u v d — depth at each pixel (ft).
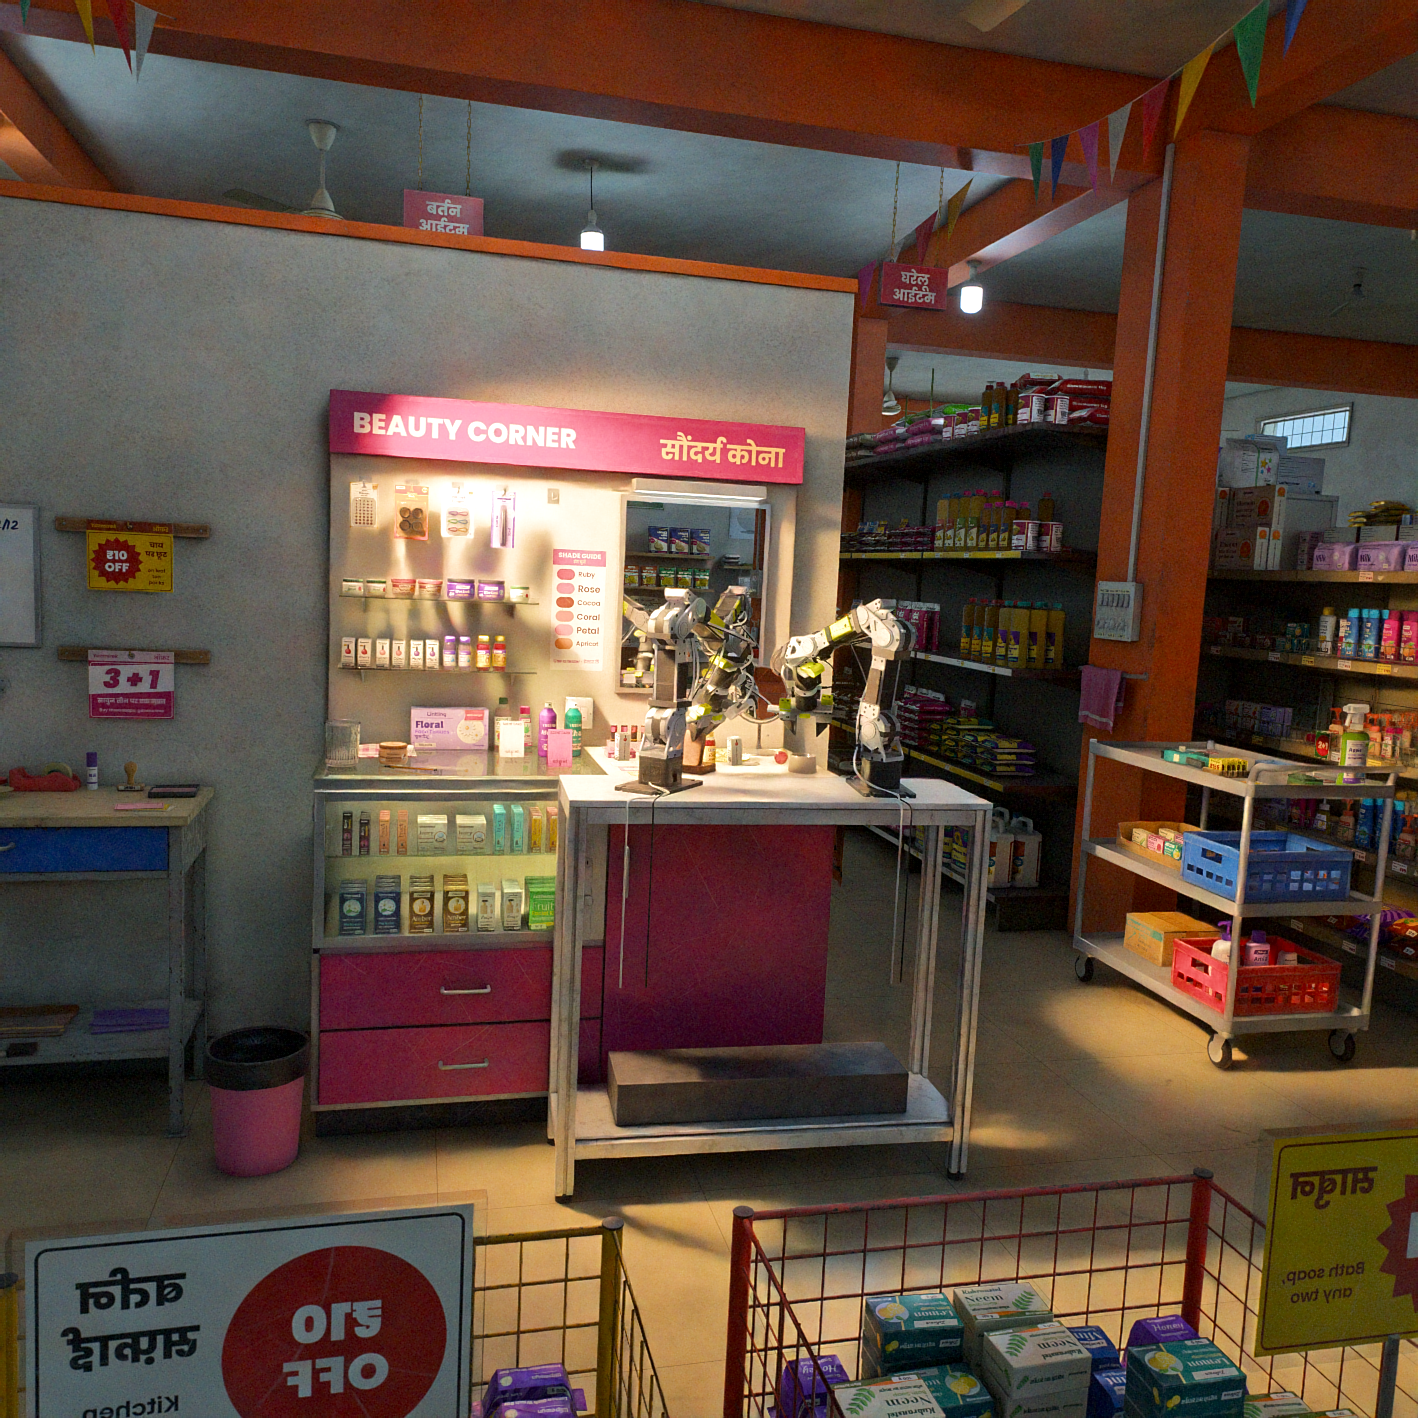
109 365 10.179
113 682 10.320
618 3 13.203
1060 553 16.211
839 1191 9.433
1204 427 14.769
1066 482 17.650
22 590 10.193
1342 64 12.424
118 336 10.169
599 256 11.009
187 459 10.411
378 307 10.632
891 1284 8.230
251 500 10.574
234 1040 9.644
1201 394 14.703
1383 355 29.230
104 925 10.713
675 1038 10.332
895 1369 4.133
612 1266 4.120
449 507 10.658
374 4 12.622
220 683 10.697
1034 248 22.460
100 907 10.687
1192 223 14.414
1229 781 12.011
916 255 22.345
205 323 10.316
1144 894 15.382
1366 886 16.550
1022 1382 3.976
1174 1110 11.219
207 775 10.766
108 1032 10.016
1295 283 24.157
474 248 10.740
